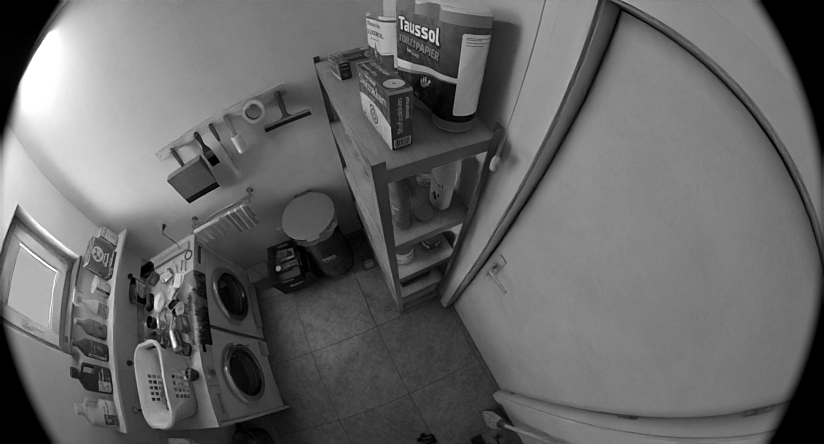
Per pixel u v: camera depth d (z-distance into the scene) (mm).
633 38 185
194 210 1098
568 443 640
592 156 396
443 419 1416
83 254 442
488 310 1244
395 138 487
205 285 1111
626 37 195
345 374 1594
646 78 206
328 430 1339
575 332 612
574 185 475
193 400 663
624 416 389
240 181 1163
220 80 684
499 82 480
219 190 1118
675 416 207
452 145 527
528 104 437
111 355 403
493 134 531
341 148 1051
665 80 174
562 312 657
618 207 375
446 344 1729
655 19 107
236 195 1219
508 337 1110
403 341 1744
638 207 327
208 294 1186
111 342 438
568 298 614
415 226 834
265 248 1747
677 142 203
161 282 996
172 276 1031
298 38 732
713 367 141
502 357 1274
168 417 514
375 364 1645
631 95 251
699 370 178
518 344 1025
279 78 843
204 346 936
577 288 566
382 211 591
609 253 431
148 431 406
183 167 809
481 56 381
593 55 257
